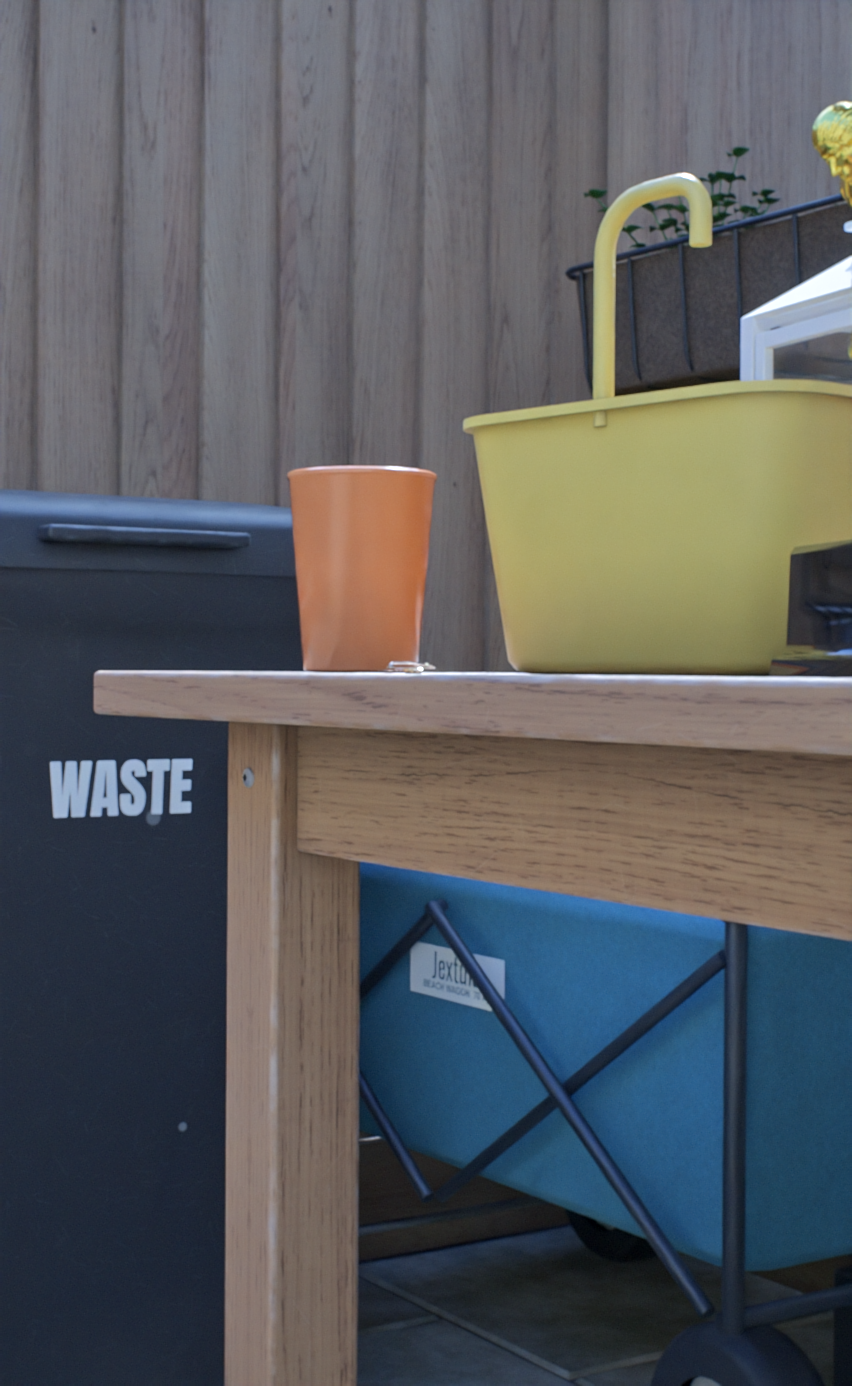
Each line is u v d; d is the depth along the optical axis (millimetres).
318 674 823
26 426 2217
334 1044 975
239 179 2351
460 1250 2511
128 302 2271
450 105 2509
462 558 2529
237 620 1700
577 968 1763
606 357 791
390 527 972
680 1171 1649
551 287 2604
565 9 2600
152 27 2287
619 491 791
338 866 975
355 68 2430
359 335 2437
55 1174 1672
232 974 991
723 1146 1575
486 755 827
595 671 816
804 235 1985
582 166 2622
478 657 2548
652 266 2182
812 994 1623
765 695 596
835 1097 1634
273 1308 959
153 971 1705
